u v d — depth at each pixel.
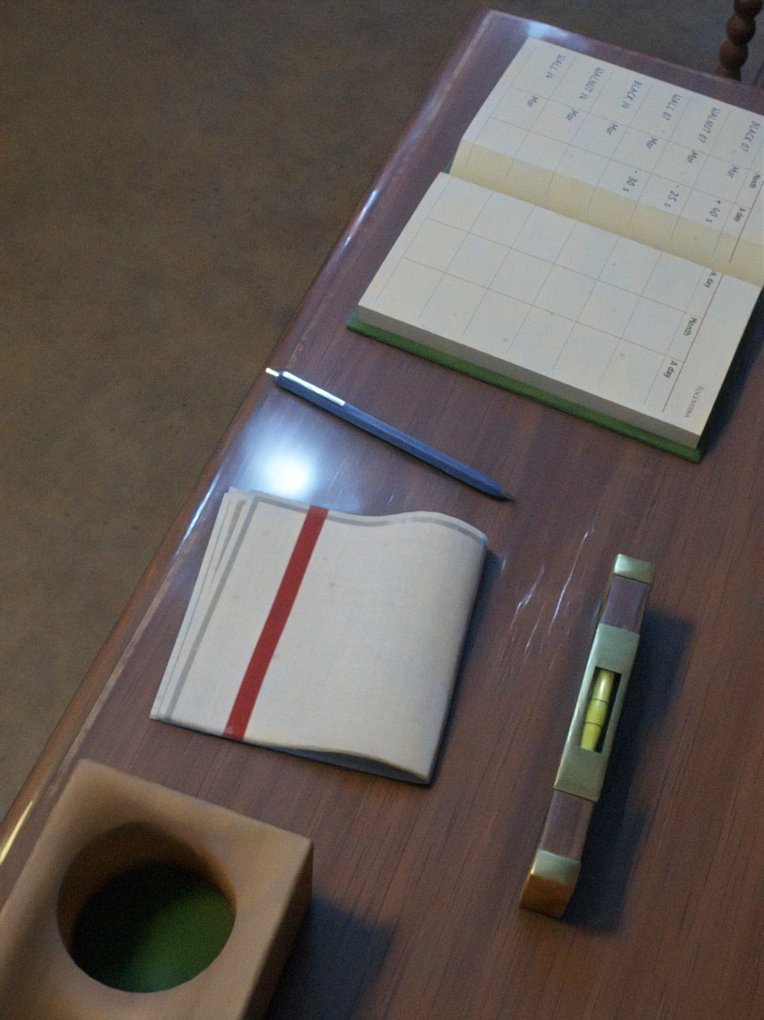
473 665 0.698
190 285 1.856
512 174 0.863
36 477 1.685
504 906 0.634
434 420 0.775
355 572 0.711
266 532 0.726
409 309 0.796
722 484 0.763
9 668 1.552
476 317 0.794
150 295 1.843
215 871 0.603
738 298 0.809
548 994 0.614
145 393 1.759
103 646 0.702
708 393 0.774
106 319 1.818
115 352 1.791
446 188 0.843
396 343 0.799
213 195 1.944
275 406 0.775
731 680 0.701
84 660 1.562
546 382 0.780
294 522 0.730
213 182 1.957
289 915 0.576
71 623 1.585
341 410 0.767
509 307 0.799
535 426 0.777
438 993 0.612
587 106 0.890
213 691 0.678
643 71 0.938
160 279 1.859
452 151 0.887
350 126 2.031
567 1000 0.613
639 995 0.616
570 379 0.776
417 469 0.758
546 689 0.693
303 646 0.690
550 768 0.671
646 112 0.892
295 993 0.609
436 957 0.621
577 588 0.724
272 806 0.654
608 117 0.886
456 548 0.707
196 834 0.583
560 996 0.614
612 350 0.786
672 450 0.770
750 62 2.157
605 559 0.734
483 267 0.812
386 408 0.778
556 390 0.782
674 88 0.908
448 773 0.667
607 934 0.630
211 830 0.581
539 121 0.879
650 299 0.806
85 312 1.823
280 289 1.860
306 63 2.098
